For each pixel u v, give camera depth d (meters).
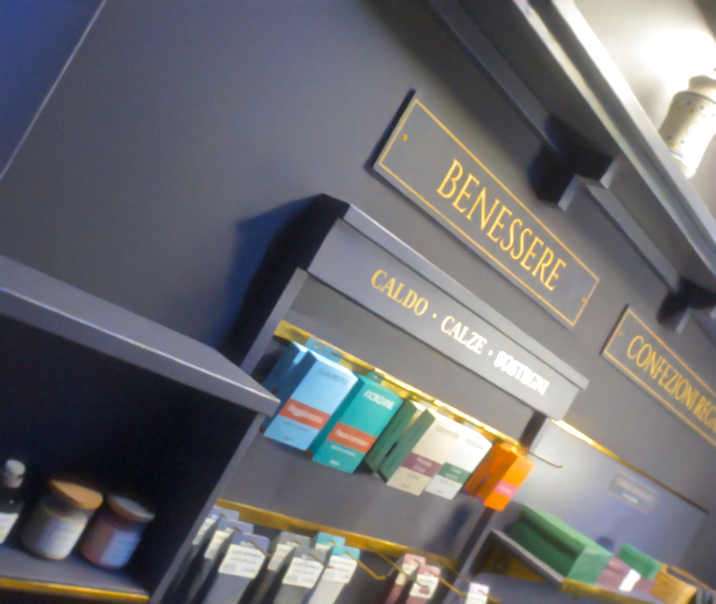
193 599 1.319
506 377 1.825
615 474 2.500
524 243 1.802
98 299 1.166
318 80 1.309
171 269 1.255
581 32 1.384
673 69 1.961
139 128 1.142
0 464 1.147
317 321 1.462
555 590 2.513
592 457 2.361
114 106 1.108
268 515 1.545
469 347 1.697
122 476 1.290
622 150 1.646
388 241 1.413
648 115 1.960
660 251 2.175
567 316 2.023
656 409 2.571
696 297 2.327
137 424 1.274
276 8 1.215
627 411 2.443
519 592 2.360
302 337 1.442
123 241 1.187
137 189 1.172
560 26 1.376
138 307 1.241
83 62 1.061
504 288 1.828
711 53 2.046
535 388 1.921
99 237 1.160
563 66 1.431
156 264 1.235
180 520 1.209
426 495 1.876
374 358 1.596
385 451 1.654
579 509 2.425
